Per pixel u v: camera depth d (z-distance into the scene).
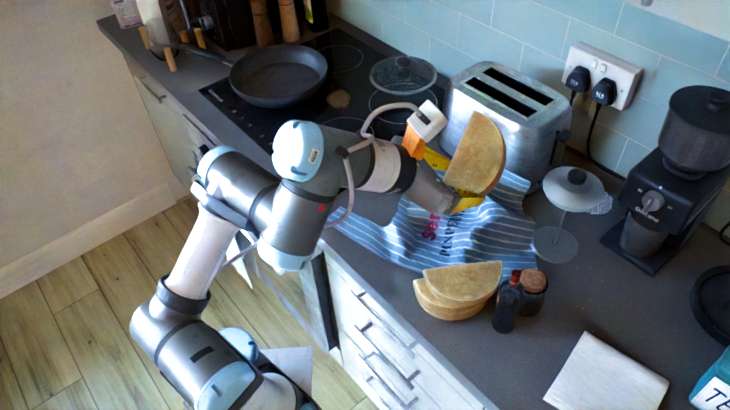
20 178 1.919
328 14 1.755
